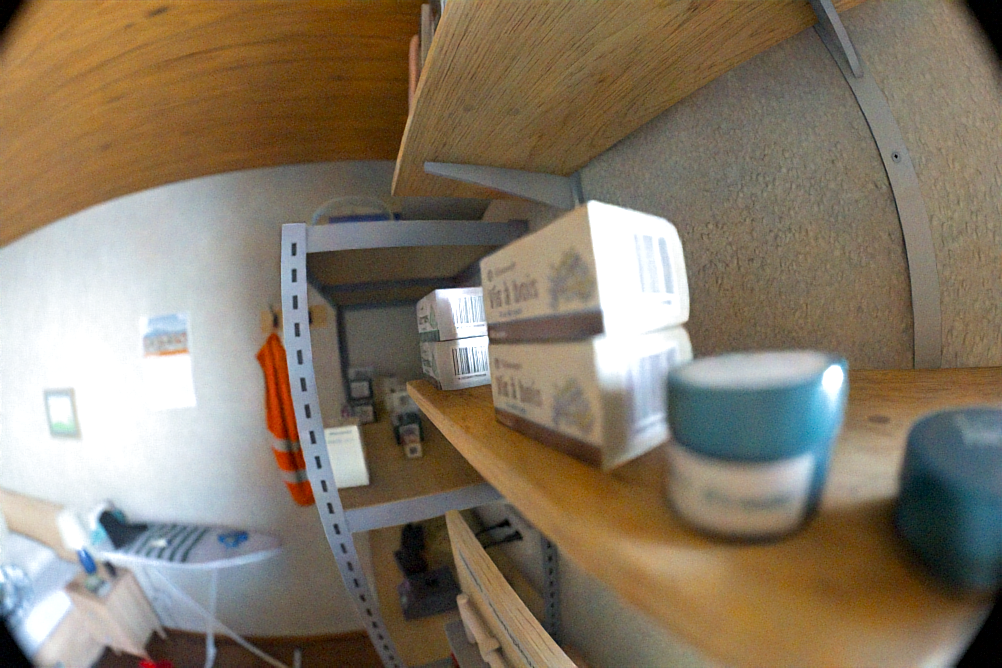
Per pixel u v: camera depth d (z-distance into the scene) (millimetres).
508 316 167
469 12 142
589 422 113
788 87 139
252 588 947
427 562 775
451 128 282
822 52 96
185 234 971
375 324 1325
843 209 131
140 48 261
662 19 138
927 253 68
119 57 229
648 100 240
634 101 244
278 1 393
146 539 598
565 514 85
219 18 349
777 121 161
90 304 707
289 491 1054
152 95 437
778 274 195
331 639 1049
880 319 114
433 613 553
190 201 975
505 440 158
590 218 108
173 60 380
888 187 90
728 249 238
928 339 72
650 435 119
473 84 220
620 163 344
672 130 265
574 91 235
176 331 941
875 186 101
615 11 138
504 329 172
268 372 1055
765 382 51
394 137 1179
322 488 384
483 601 265
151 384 865
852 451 59
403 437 663
